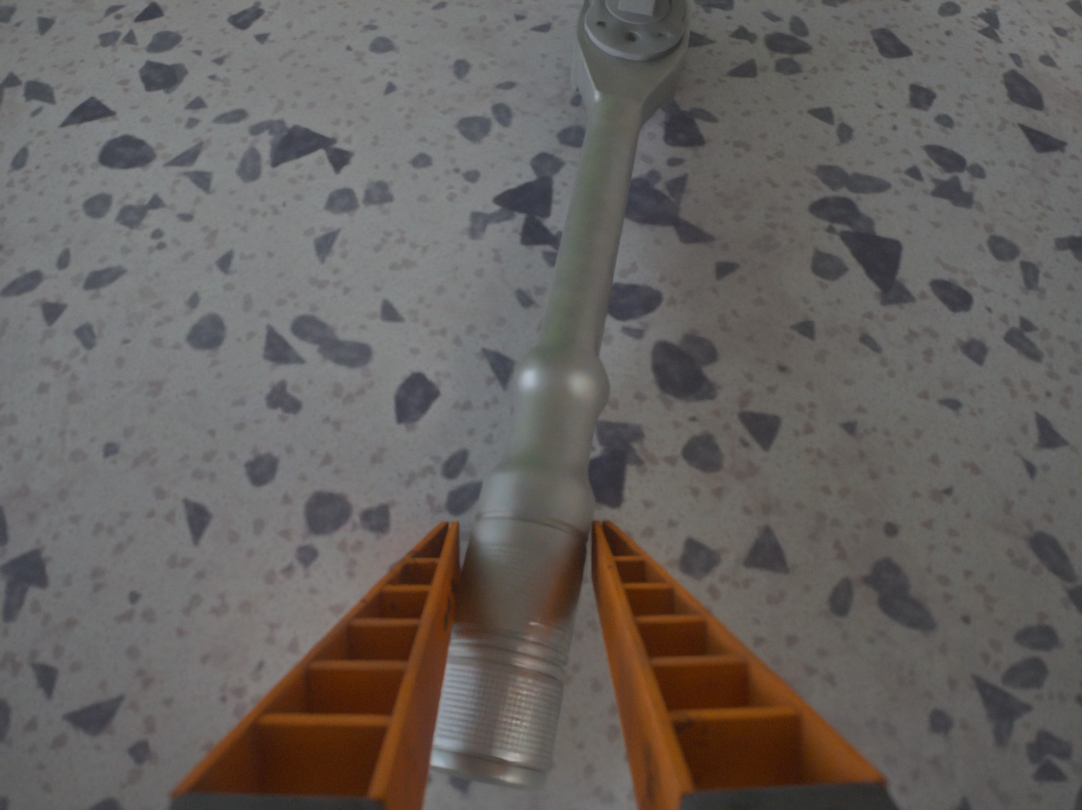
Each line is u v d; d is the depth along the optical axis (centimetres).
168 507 18.2
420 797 10.1
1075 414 20.8
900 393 20.7
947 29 28.4
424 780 10.5
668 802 8.1
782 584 18.2
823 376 20.8
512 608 14.9
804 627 17.7
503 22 26.8
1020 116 26.4
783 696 9.6
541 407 17.3
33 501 18.0
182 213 22.2
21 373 19.6
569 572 15.7
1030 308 22.4
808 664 17.3
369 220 22.4
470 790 15.8
